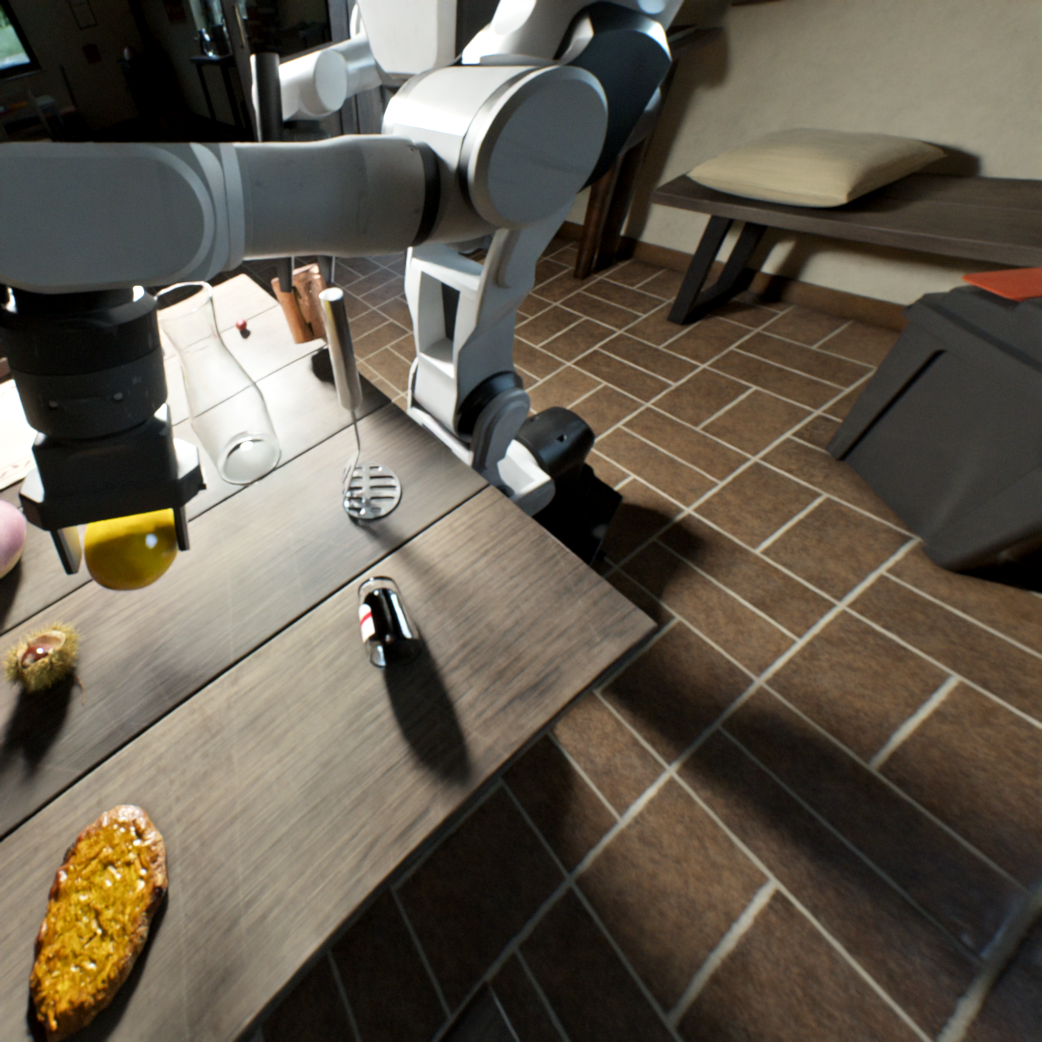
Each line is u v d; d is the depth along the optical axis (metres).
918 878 0.781
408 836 0.344
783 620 1.018
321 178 0.256
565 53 0.243
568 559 0.458
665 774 0.884
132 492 0.313
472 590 0.454
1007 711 0.891
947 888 0.774
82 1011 0.318
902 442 1.096
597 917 0.789
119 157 0.202
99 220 0.210
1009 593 1.004
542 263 2.152
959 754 0.861
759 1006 0.725
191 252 0.227
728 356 1.548
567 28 0.243
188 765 0.399
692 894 0.792
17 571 0.578
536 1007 0.746
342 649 0.438
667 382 1.518
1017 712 0.889
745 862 0.806
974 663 0.937
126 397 0.270
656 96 0.570
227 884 0.346
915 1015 0.713
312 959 0.317
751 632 1.011
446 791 0.356
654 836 0.836
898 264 1.442
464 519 0.508
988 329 0.929
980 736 0.873
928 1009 0.715
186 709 0.429
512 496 0.970
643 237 1.975
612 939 0.774
